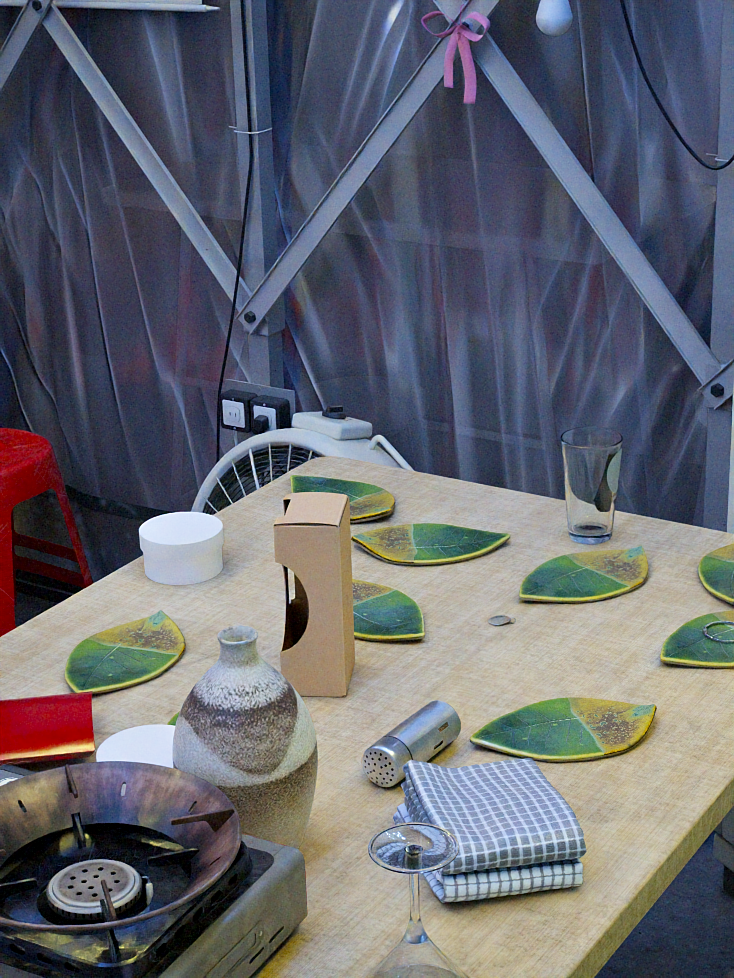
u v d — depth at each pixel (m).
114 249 5.748
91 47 5.534
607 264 4.862
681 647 2.260
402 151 5.080
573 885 1.796
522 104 3.178
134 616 2.405
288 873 1.701
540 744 2.053
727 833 3.011
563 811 1.807
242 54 3.457
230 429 3.723
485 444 5.099
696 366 3.168
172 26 5.350
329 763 2.042
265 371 3.678
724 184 3.037
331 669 2.171
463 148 4.976
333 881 1.828
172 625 2.345
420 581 2.481
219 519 2.701
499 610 2.391
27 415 5.431
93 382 5.699
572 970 1.687
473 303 5.121
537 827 1.787
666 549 2.556
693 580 2.460
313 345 5.462
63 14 5.549
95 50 5.529
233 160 4.634
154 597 2.457
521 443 4.075
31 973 1.557
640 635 2.313
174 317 5.710
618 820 1.917
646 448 4.462
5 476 3.725
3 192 5.918
